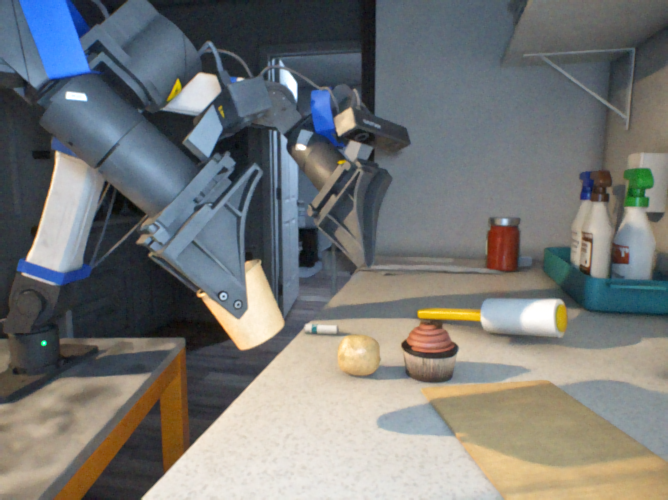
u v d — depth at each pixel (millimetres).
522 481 367
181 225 394
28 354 697
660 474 377
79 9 3441
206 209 365
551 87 1332
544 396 511
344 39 3442
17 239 2156
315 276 5894
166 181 378
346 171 628
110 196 3706
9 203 2139
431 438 435
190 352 3299
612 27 971
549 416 467
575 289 920
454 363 562
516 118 1362
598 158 1331
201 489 363
